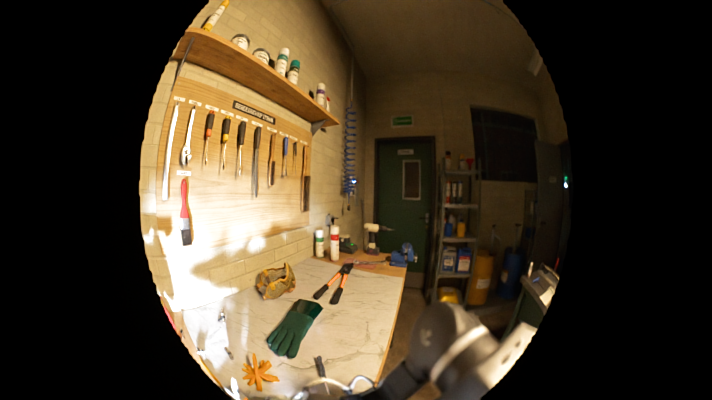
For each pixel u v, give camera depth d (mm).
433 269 2047
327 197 1462
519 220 1517
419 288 2252
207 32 208
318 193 1325
